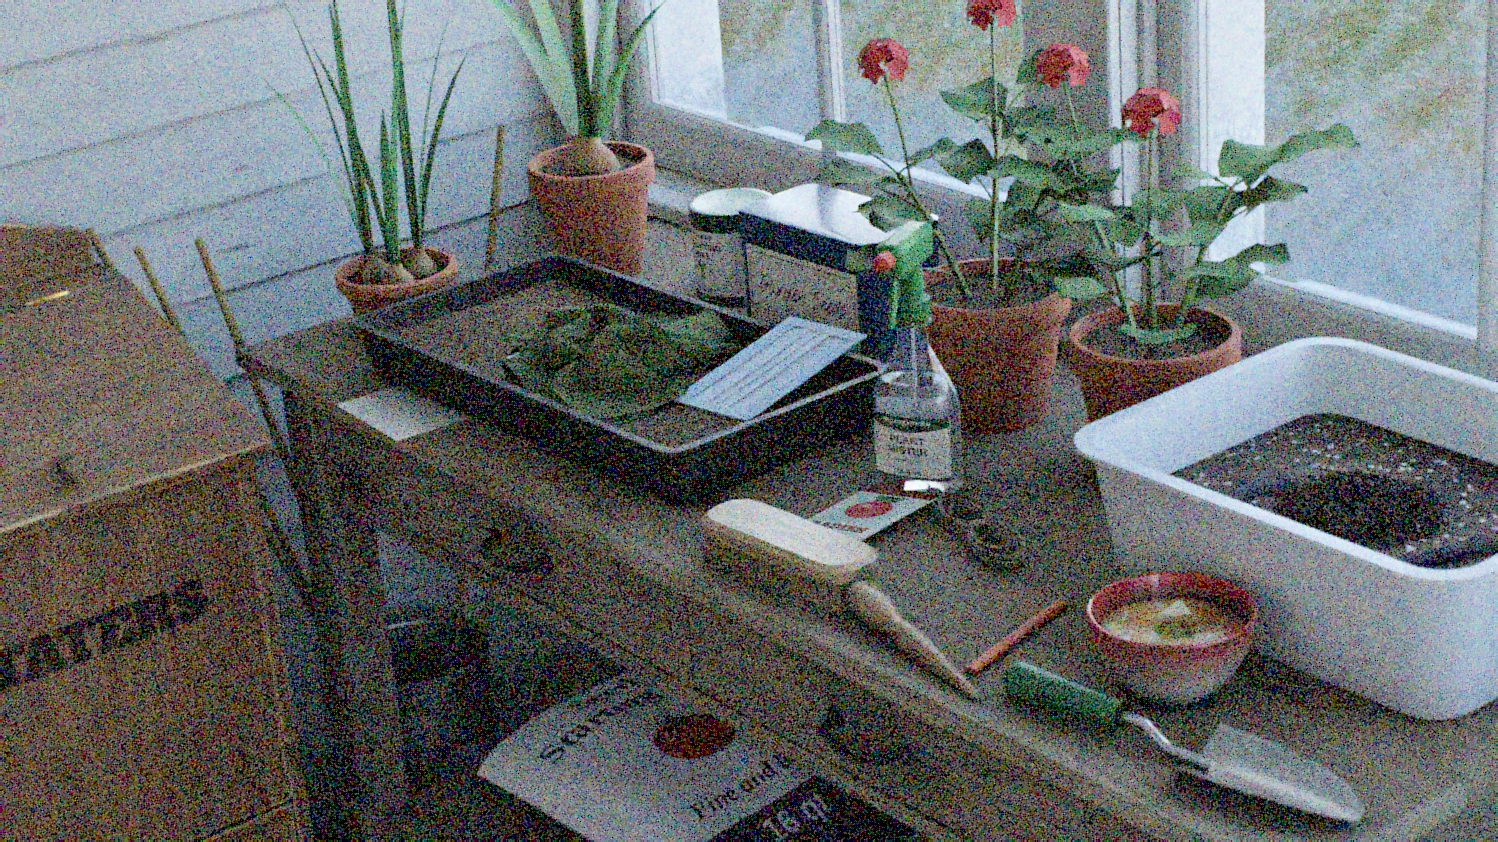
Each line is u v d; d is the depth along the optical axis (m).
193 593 2.766
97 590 2.694
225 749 2.841
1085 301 2.646
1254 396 2.242
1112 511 2.119
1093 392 2.329
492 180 3.295
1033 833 2.034
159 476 2.665
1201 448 2.211
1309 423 2.263
